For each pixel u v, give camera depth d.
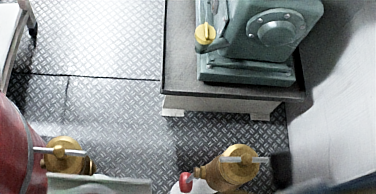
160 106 1.378
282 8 0.800
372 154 0.830
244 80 1.103
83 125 1.292
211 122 1.387
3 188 0.648
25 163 0.768
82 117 1.304
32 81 1.324
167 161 1.294
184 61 1.170
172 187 1.257
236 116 1.416
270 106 1.355
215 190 0.788
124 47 1.458
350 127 0.961
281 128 1.429
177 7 1.259
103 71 1.397
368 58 0.875
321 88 1.163
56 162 0.582
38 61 1.364
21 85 1.309
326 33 1.131
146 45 1.480
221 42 0.944
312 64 1.239
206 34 0.813
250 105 1.342
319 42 1.185
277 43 0.891
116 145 1.285
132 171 1.256
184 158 1.310
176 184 1.250
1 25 1.163
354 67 0.953
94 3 1.527
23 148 0.757
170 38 1.198
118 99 1.360
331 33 1.096
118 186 0.329
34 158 0.851
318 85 1.187
